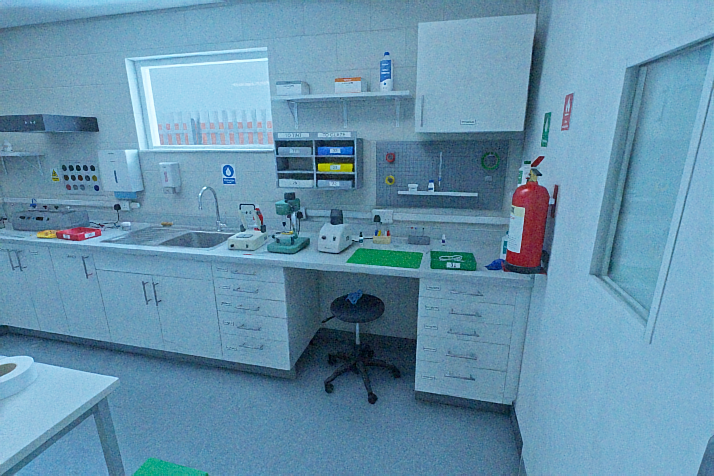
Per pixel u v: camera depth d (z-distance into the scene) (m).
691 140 0.601
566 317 1.144
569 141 1.212
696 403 0.558
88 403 1.009
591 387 0.933
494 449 1.843
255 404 2.174
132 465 1.766
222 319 2.324
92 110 2.869
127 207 2.991
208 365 2.556
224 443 1.893
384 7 2.161
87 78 2.801
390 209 2.488
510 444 1.873
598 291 0.919
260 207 2.732
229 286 2.239
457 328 1.941
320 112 2.426
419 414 2.084
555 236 1.303
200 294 2.313
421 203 2.401
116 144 2.900
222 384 2.355
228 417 2.072
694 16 0.615
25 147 3.144
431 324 1.972
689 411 0.572
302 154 2.329
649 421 0.676
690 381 0.574
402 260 2.033
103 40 2.679
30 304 2.753
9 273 2.716
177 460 1.793
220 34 2.450
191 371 2.490
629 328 0.766
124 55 2.669
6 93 3.036
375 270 1.935
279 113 2.498
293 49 2.358
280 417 2.070
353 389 2.299
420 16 2.127
